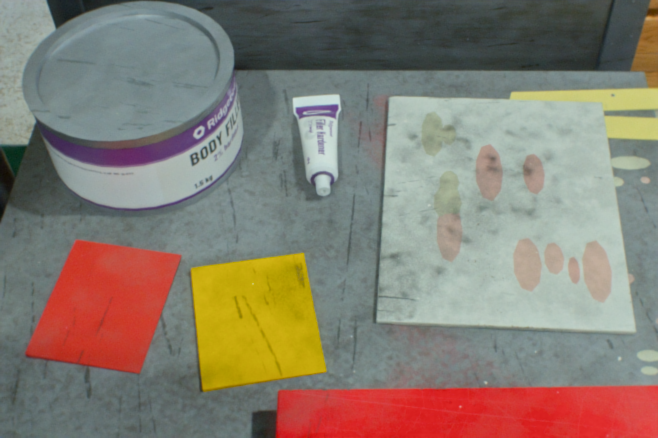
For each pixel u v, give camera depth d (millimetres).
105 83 669
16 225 694
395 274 645
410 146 721
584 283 634
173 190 678
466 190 691
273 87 778
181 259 667
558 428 540
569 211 674
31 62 680
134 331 628
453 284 638
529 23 780
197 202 701
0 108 2021
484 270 644
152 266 662
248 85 781
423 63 822
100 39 701
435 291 635
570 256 648
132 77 672
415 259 653
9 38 2173
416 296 633
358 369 605
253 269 656
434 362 606
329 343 618
